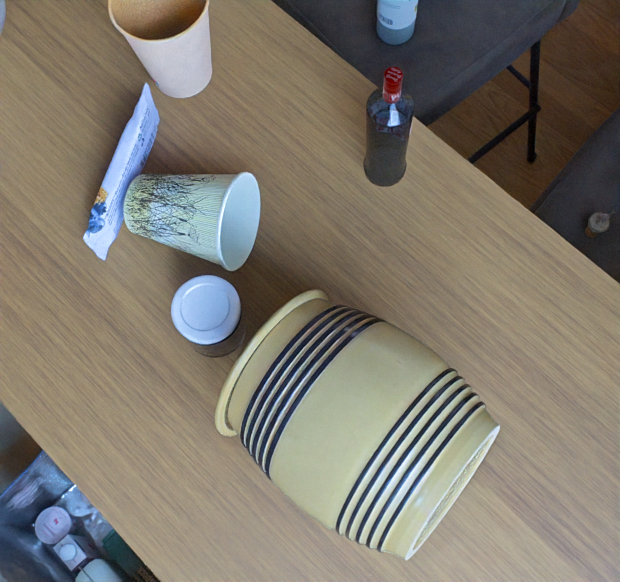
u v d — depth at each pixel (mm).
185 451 699
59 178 787
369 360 566
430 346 721
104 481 693
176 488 689
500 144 1973
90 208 776
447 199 766
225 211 761
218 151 791
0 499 1467
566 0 1309
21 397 719
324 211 766
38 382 722
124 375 722
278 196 773
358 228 760
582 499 675
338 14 1279
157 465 696
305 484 566
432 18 1269
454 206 764
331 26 1276
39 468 1529
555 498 676
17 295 750
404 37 1243
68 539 1593
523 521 671
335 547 669
